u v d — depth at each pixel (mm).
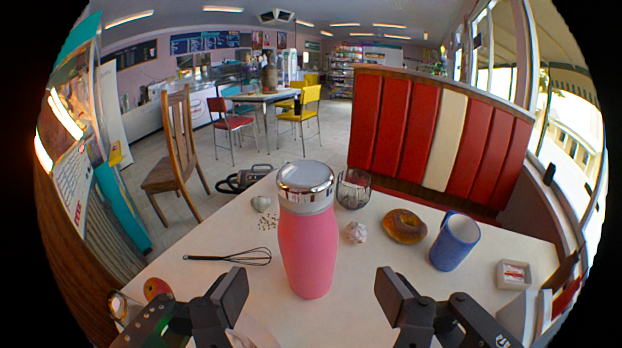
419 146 854
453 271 270
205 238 346
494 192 693
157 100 3341
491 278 225
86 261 123
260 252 334
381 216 424
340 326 213
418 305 57
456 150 760
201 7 2512
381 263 314
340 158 2282
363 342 185
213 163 2161
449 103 703
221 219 401
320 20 5596
